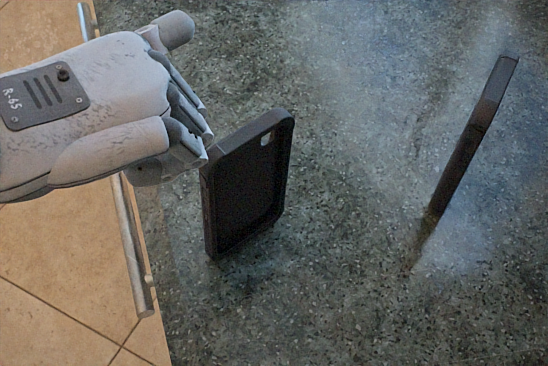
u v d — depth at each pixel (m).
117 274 1.561
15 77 0.323
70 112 0.317
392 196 0.636
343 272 0.591
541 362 0.556
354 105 0.693
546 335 0.569
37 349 1.457
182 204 0.620
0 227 1.610
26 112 0.310
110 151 0.320
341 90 0.703
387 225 0.619
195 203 0.621
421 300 0.580
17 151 0.306
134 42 0.349
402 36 0.749
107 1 0.760
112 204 1.659
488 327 0.570
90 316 1.503
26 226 1.615
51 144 0.312
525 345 0.563
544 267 0.603
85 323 1.494
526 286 0.592
